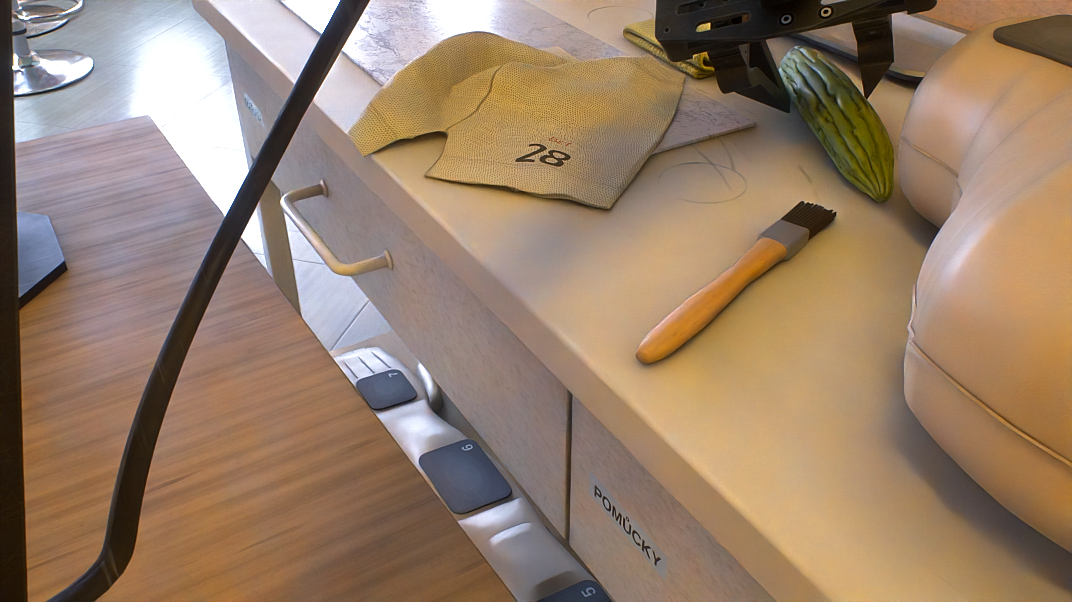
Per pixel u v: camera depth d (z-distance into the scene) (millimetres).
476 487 915
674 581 468
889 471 374
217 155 2563
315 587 521
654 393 413
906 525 352
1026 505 314
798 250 505
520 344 544
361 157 618
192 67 3084
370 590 519
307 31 788
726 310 464
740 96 677
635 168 578
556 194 553
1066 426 290
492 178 565
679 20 562
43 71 2979
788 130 631
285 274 1088
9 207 207
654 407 406
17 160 943
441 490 910
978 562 338
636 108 636
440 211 543
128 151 959
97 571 265
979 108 444
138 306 738
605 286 481
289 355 688
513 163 578
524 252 507
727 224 531
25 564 240
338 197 768
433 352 678
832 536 348
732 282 467
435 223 541
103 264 787
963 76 457
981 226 324
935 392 334
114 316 727
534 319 465
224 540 548
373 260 694
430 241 556
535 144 591
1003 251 312
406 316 707
